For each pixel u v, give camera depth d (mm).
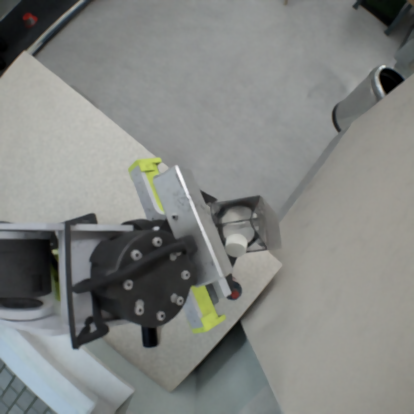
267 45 1690
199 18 1702
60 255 188
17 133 759
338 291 454
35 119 762
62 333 172
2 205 743
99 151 756
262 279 736
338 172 994
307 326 461
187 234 229
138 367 715
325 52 1694
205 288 312
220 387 701
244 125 1647
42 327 170
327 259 587
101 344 695
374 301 343
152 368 715
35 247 191
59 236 190
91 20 1701
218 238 241
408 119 637
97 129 760
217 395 675
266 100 1660
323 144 1645
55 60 1675
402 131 635
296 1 1728
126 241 184
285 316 569
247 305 730
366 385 242
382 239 432
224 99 1658
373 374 246
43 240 199
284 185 1624
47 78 772
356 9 1730
